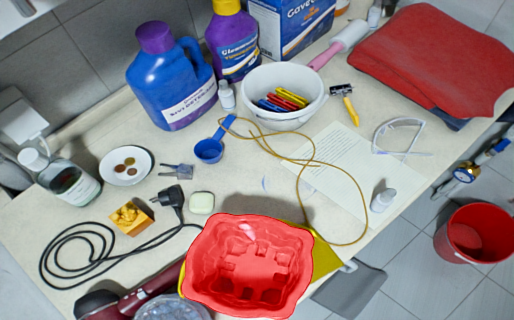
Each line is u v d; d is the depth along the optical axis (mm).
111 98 876
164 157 853
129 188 823
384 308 1488
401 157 821
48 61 697
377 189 790
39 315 884
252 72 810
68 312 707
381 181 797
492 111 802
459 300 1479
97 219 794
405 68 809
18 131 670
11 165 766
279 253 739
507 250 1361
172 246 760
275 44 892
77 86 796
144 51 678
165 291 684
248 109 898
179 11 829
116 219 716
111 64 816
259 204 791
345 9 1013
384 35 876
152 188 820
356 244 741
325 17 924
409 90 817
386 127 856
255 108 768
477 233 1595
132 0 721
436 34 881
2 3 272
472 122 851
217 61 858
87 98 843
